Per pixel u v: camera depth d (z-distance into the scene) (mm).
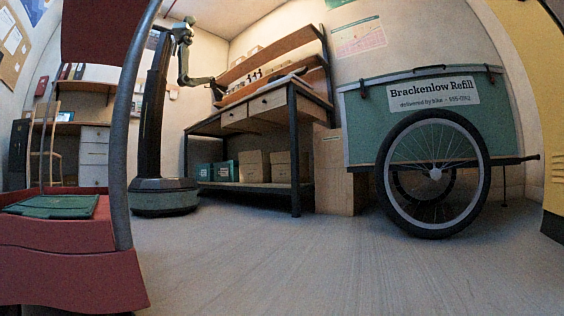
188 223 968
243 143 2543
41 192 273
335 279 413
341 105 874
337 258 533
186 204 1177
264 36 2324
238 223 1005
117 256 132
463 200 946
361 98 807
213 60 2686
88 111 1330
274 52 1957
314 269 476
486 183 394
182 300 312
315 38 1693
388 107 726
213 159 2698
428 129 616
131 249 147
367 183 1337
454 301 195
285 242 706
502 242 265
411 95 654
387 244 585
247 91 2263
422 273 350
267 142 2243
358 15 1441
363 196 1236
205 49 2557
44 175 815
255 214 1241
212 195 2404
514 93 470
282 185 1192
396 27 1216
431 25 982
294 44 1808
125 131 153
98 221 123
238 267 497
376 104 761
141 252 518
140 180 1040
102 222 126
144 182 1033
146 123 1156
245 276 446
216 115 1748
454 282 256
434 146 601
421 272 356
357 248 592
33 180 532
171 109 2192
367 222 901
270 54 1996
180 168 2291
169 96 2160
